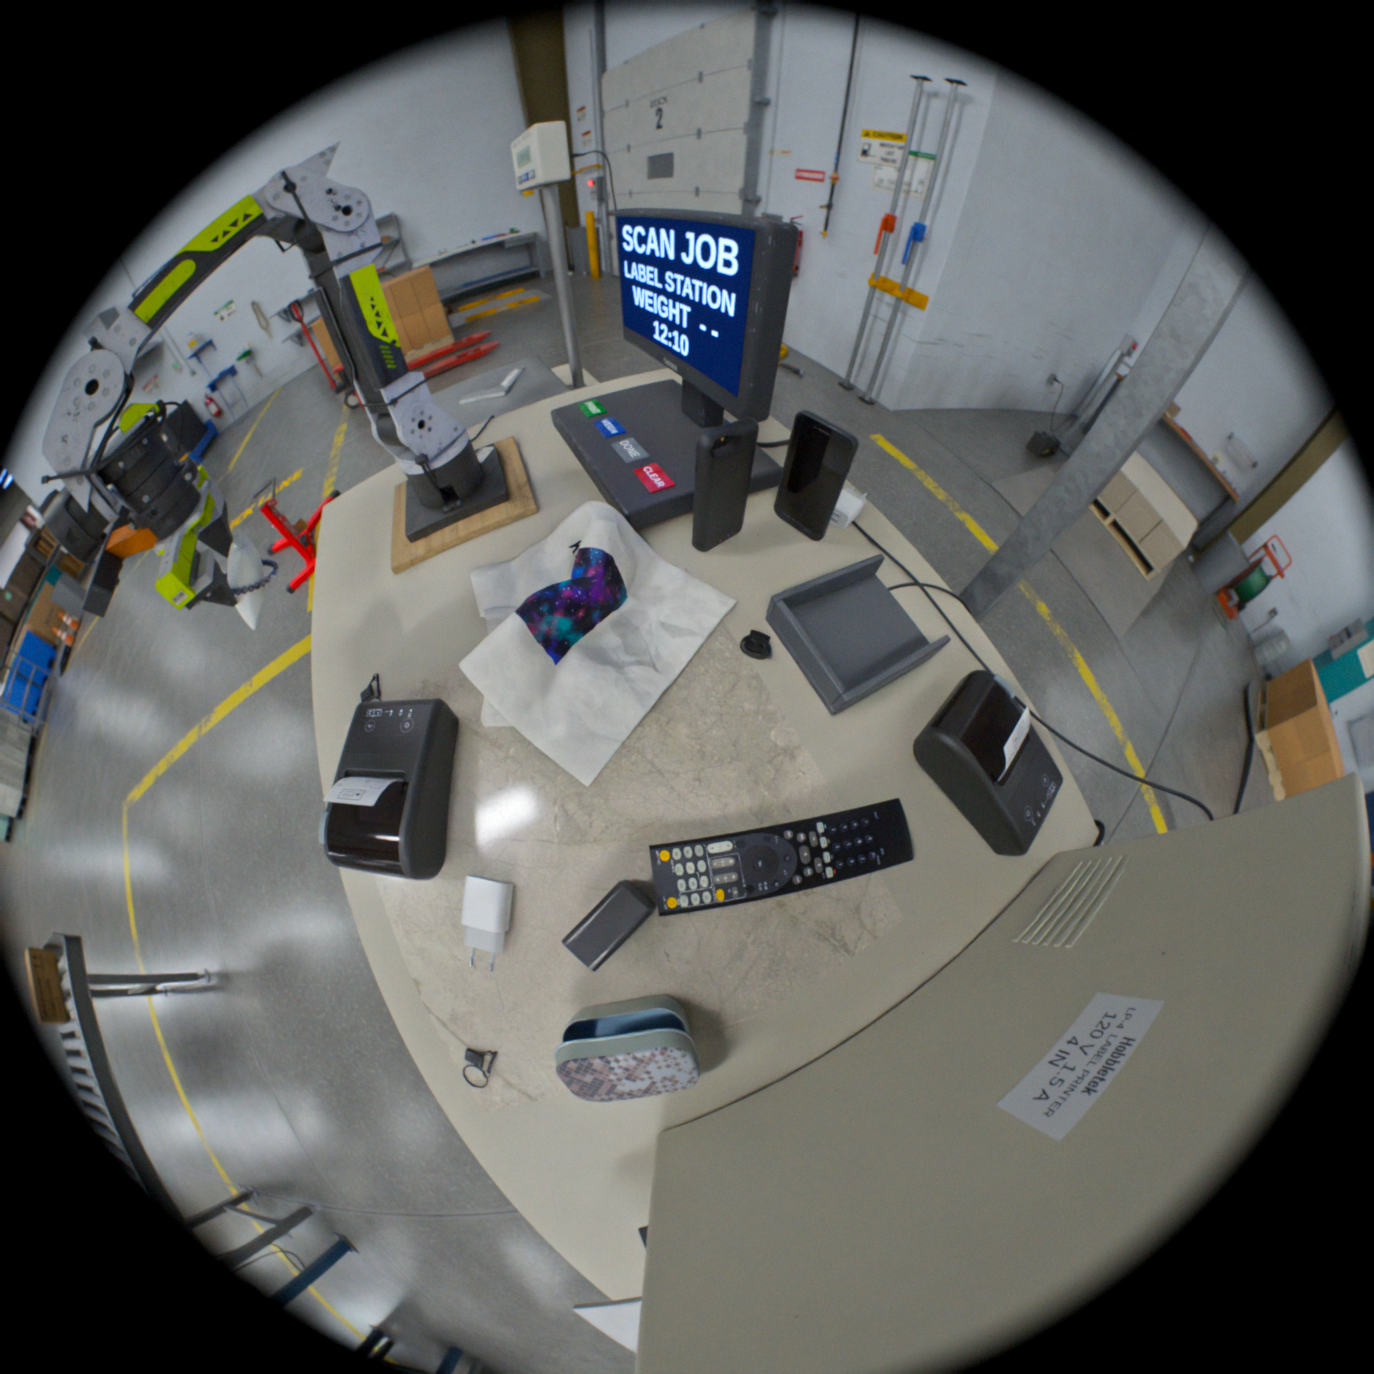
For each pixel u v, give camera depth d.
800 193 1.258
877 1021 0.259
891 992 0.279
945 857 0.322
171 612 1.543
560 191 2.712
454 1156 0.708
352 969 0.942
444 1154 0.706
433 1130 0.743
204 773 1.146
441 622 0.407
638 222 0.249
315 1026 0.832
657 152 1.504
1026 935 0.231
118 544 0.110
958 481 1.821
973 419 2.189
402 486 0.486
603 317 2.705
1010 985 0.192
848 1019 0.272
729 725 0.366
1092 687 1.358
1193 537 1.852
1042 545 0.330
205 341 1.657
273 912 0.973
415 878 0.267
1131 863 0.190
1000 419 2.272
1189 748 1.240
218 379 2.303
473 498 0.443
